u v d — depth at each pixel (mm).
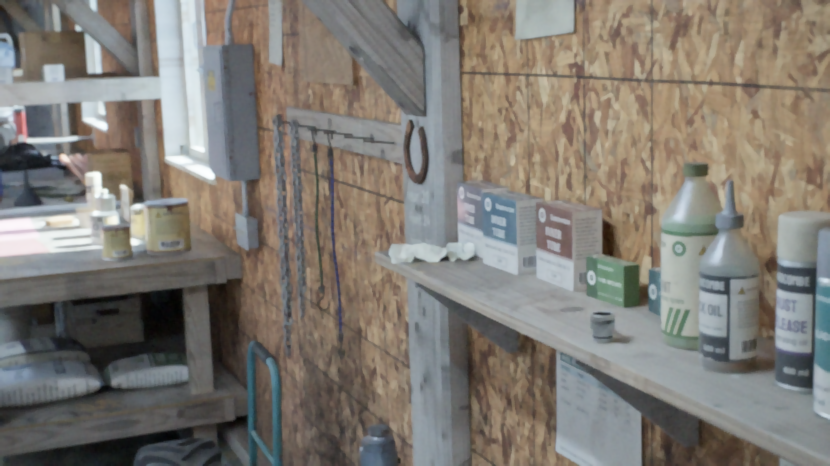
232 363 4755
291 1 3489
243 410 4503
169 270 4313
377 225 2974
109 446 5306
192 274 4348
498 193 2100
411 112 2494
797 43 1464
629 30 1815
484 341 2433
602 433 2005
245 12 4012
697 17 1651
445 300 2206
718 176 1641
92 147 8516
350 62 3010
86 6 5697
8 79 5440
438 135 2417
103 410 4338
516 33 2149
